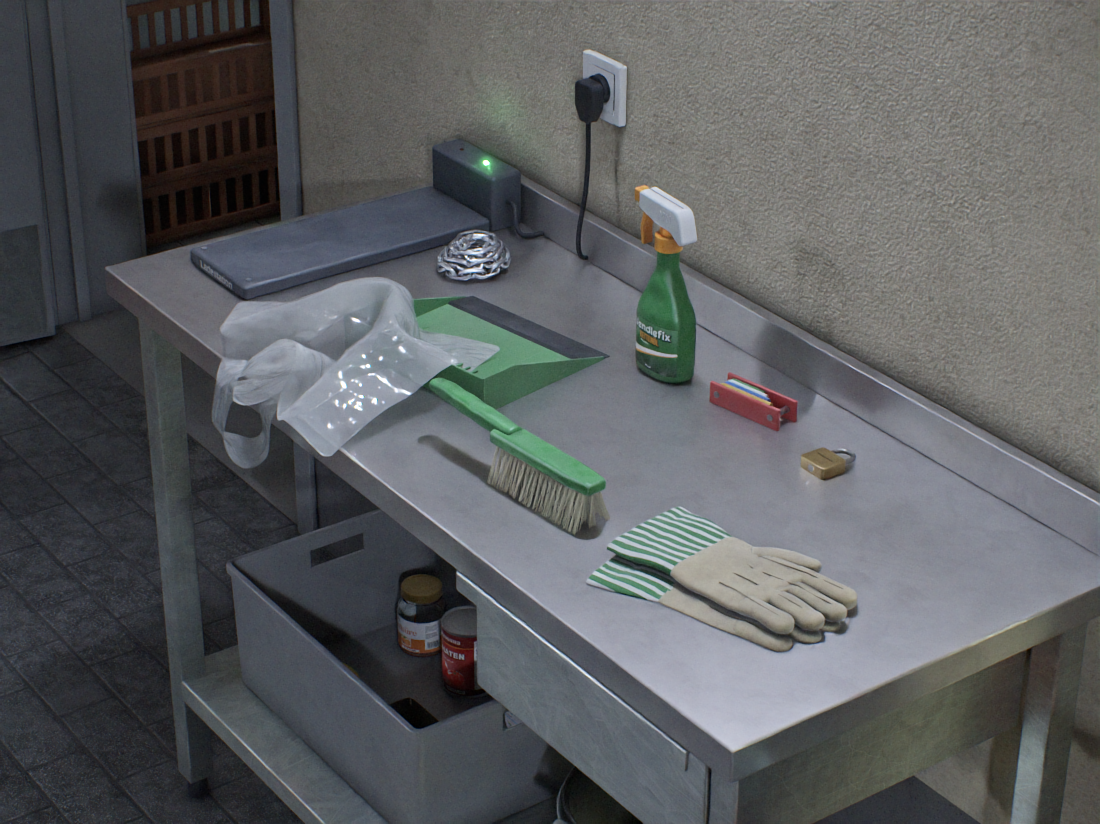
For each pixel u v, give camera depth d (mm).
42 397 4581
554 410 2736
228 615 3904
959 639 2320
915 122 2548
